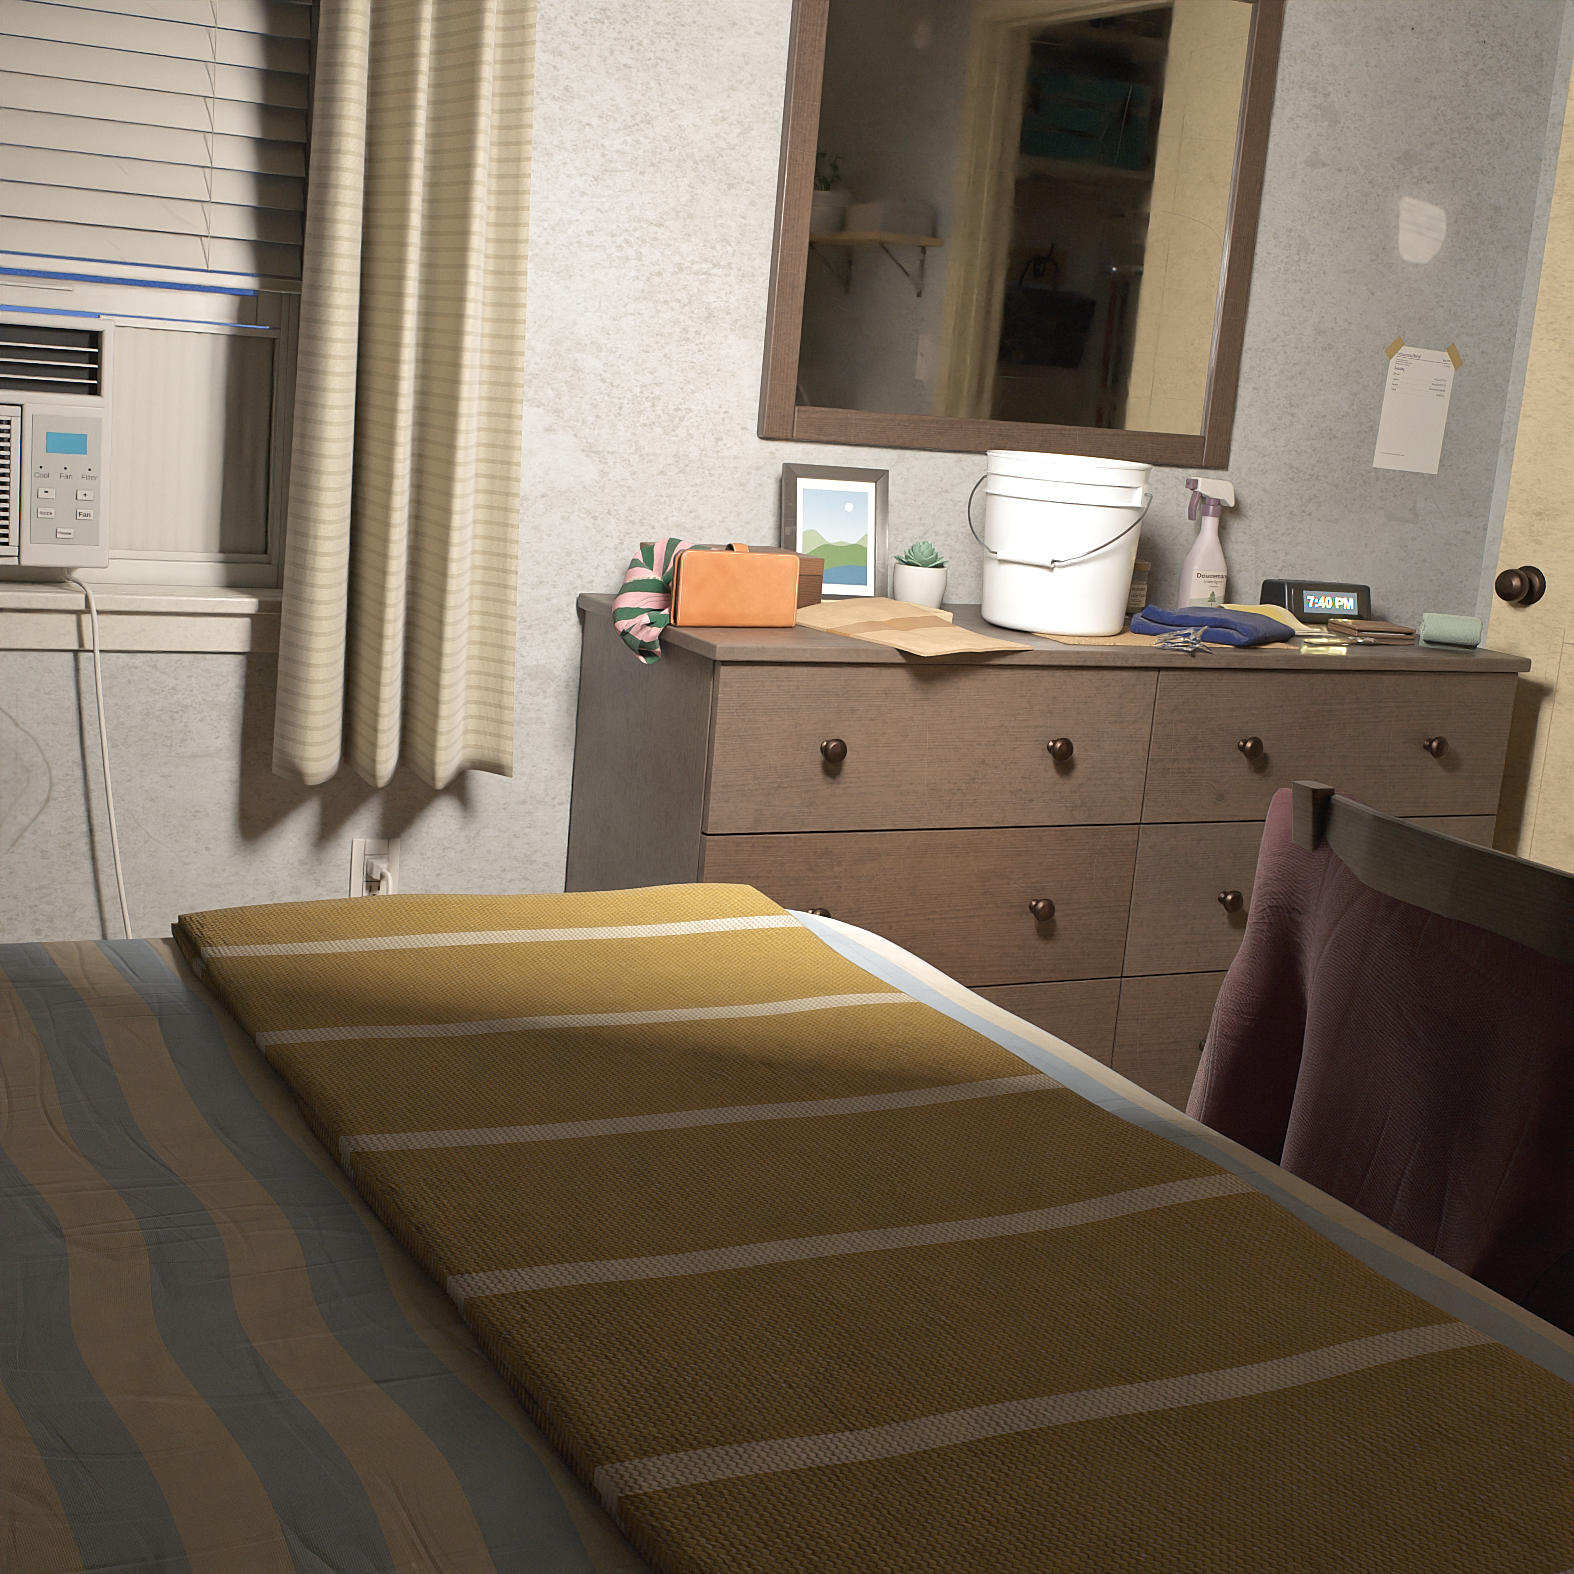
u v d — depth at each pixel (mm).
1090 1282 1336
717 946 1995
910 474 3397
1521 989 1571
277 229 2932
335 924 1937
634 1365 1170
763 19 3132
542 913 2029
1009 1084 1679
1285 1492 1102
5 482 2803
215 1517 1035
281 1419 1132
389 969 1846
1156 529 3626
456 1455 1111
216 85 2858
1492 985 1594
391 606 2872
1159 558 3642
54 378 2785
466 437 2862
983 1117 1605
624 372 3152
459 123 2829
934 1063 1713
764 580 2939
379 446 2882
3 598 2810
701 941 2004
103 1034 1689
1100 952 3157
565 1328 1206
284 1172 1454
